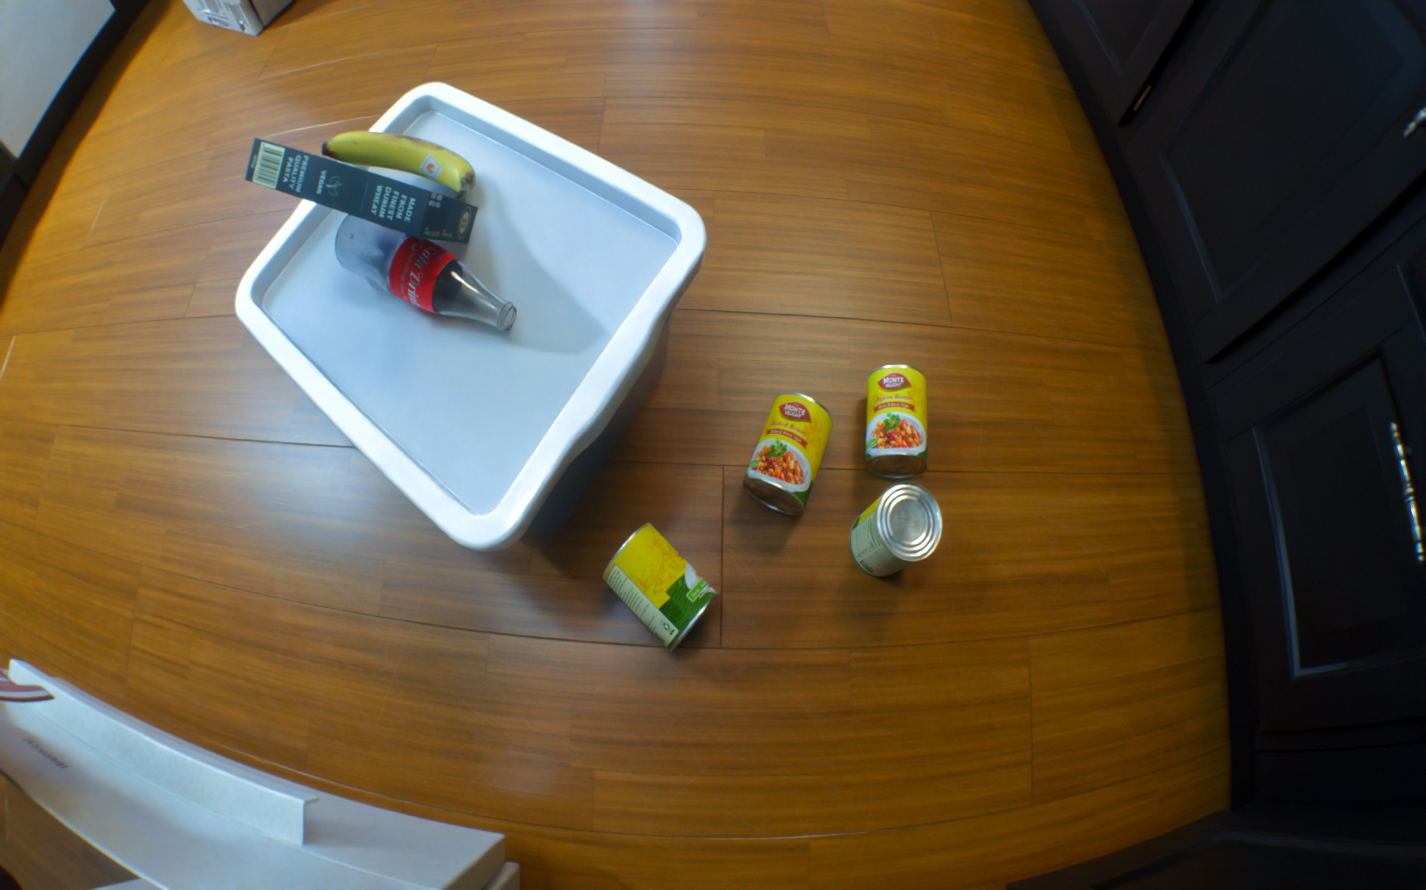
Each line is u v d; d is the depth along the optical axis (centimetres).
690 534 66.6
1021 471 69.4
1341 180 34.9
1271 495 48.1
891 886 52.7
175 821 26.9
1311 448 42.0
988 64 98.5
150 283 79.6
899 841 54.5
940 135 89.8
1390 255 30.0
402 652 61.0
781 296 77.5
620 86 91.9
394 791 55.4
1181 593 63.1
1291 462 45.1
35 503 64.2
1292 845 26.8
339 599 62.8
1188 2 53.6
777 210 82.6
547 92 91.5
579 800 56.3
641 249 54.8
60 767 24.5
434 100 60.6
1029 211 84.8
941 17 103.5
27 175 91.7
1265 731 43.2
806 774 57.5
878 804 56.1
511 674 60.8
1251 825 33.7
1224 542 62.8
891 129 89.7
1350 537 35.3
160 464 67.8
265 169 39.4
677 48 95.8
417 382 50.3
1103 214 85.8
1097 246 83.1
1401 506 28.8
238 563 63.5
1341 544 36.5
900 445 62.5
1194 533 66.0
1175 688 58.6
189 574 62.5
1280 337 48.0
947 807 55.6
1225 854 31.1
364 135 51.6
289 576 63.4
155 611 60.3
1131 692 58.9
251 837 30.0
